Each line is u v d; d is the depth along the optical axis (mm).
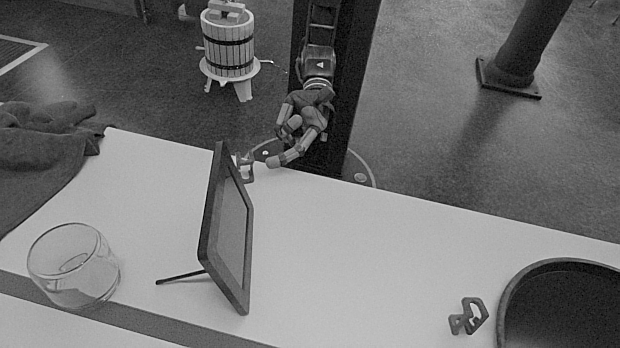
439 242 613
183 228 582
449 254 598
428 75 2507
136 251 546
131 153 684
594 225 1694
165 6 2479
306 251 575
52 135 624
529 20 2213
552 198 1791
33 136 610
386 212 647
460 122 2159
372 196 670
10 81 2007
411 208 659
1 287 488
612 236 1657
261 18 2869
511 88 2440
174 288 512
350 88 1135
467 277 571
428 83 2433
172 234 572
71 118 695
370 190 680
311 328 493
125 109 1937
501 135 2111
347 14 982
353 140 1946
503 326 496
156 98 2029
